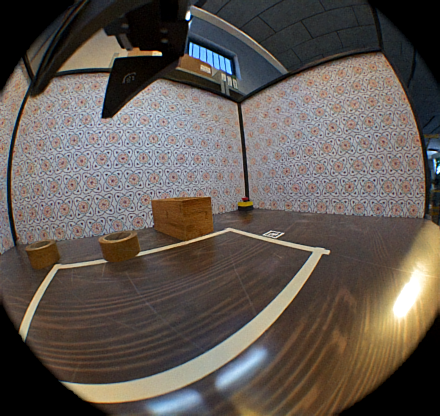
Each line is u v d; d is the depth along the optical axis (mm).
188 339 96
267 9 907
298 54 1973
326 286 144
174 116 628
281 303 138
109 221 463
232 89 1030
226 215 748
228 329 110
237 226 522
